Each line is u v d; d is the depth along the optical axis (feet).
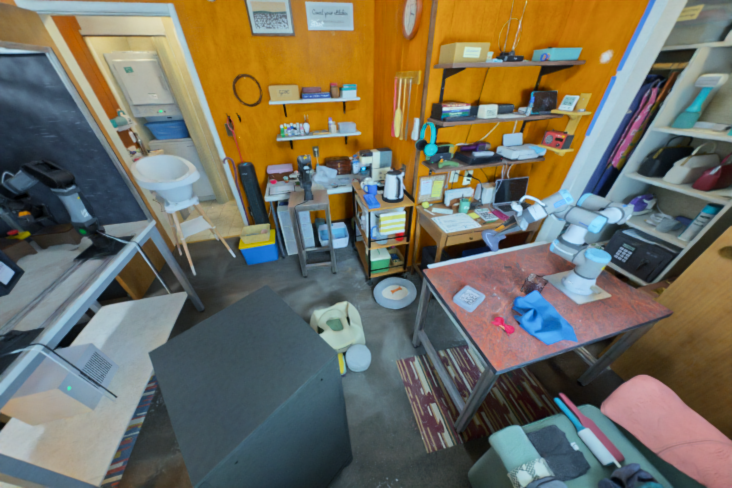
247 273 8.089
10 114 3.821
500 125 5.856
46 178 3.391
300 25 6.709
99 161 4.431
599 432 3.118
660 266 5.446
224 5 6.150
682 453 2.604
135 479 3.961
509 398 4.798
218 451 1.614
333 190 7.563
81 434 3.845
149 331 5.400
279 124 7.930
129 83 9.640
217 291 7.435
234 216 11.473
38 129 4.000
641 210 6.021
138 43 10.858
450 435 4.331
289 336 2.318
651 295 4.935
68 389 3.784
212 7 6.119
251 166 7.826
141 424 4.584
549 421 3.284
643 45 3.916
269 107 7.601
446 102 5.065
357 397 4.891
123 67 9.342
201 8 6.083
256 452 1.841
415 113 5.526
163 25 8.830
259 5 6.260
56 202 4.628
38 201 4.561
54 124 4.018
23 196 3.723
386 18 6.206
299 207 6.391
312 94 7.134
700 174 5.022
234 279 7.862
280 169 8.020
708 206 4.730
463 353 5.589
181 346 2.259
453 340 5.882
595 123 4.686
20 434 3.864
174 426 1.737
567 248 3.870
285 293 7.297
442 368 4.617
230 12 6.244
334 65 7.405
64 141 4.168
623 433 3.251
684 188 4.924
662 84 5.227
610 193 6.035
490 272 4.360
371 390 4.993
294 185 7.909
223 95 7.156
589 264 3.629
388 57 6.470
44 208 4.032
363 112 8.346
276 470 2.201
